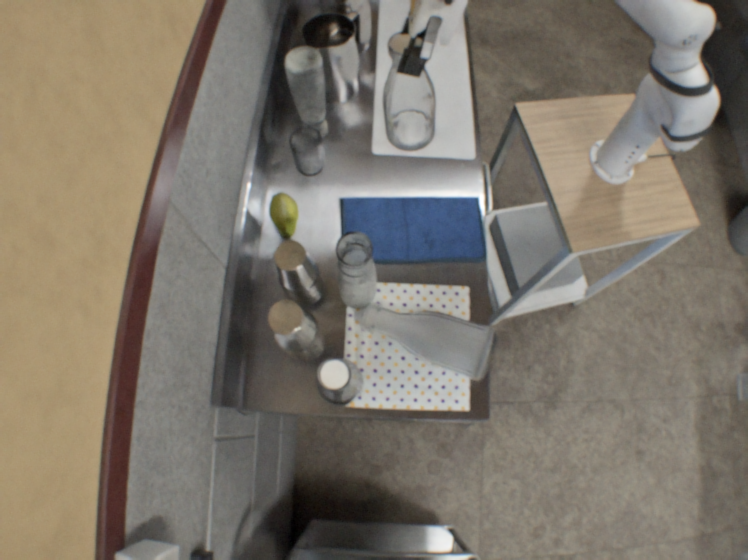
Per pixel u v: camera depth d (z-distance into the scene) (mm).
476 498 1547
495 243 1674
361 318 871
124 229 459
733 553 1420
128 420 455
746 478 1516
